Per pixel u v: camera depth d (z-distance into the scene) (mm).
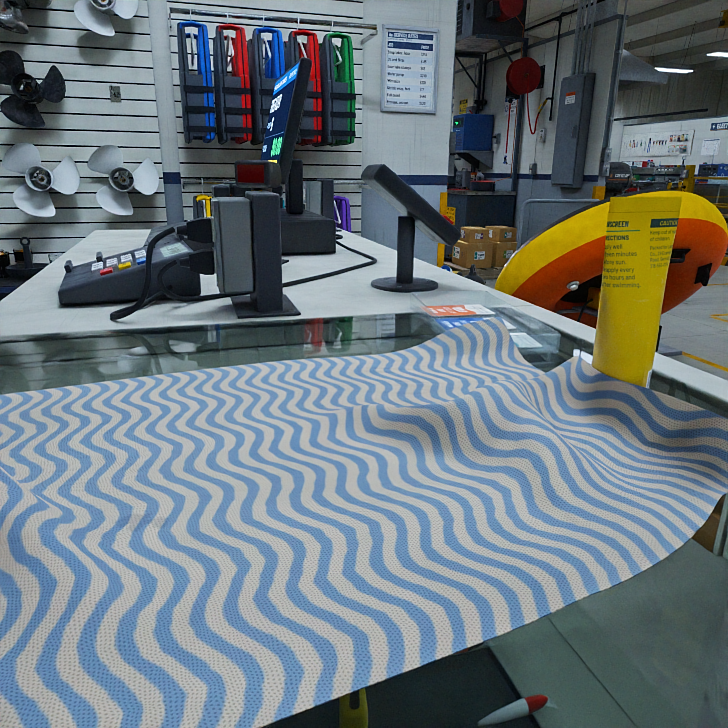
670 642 1493
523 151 6707
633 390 414
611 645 1481
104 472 361
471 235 6353
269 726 855
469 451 380
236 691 212
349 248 1348
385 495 341
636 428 418
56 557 261
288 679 217
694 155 14894
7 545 272
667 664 1426
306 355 752
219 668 222
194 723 200
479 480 358
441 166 3540
